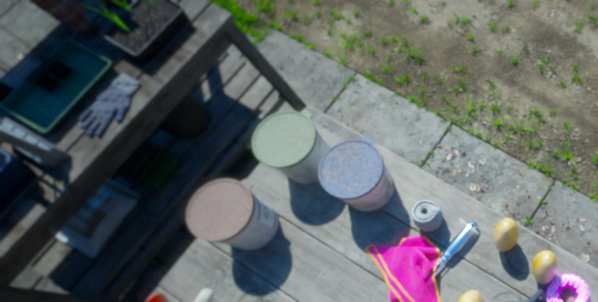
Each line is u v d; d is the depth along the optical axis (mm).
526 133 1959
